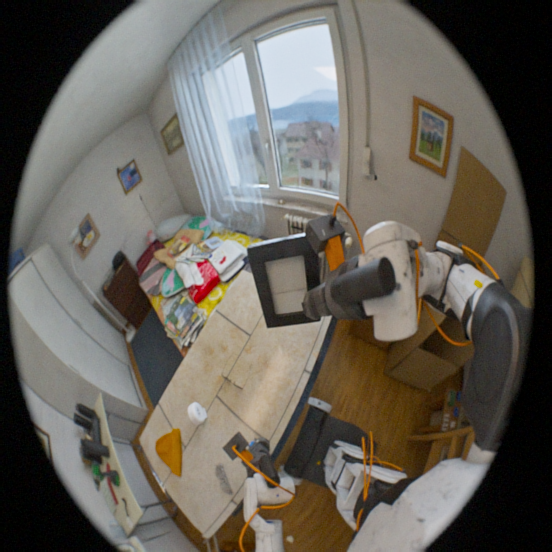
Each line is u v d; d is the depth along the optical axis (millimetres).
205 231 1766
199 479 409
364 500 151
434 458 253
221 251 1446
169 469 419
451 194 402
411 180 583
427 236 680
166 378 1428
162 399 655
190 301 1183
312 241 277
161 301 1351
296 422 1055
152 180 1875
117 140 1045
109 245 1505
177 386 697
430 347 908
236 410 605
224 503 342
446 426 332
